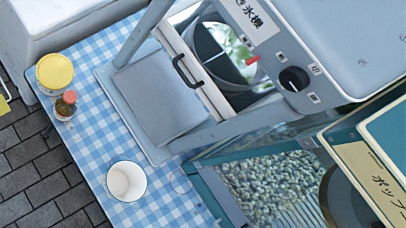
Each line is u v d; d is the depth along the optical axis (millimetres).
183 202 996
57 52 1115
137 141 1010
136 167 922
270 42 517
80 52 1113
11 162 1712
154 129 1003
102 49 1116
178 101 1025
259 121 621
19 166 1708
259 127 629
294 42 482
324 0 474
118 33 1132
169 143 980
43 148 1731
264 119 607
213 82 738
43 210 1655
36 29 979
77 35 1166
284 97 545
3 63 1767
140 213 987
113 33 1132
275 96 782
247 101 764
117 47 1119
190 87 750
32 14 990
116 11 1152
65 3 1001
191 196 1001
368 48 456
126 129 1049
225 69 783
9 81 1823
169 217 985
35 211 1653
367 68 448
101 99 1073
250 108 775
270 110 585
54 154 1724
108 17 1165
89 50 1115
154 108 1019
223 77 778
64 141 1037
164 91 1033
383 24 465
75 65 1101
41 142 1739
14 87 1813
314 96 493
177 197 999
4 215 1647
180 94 1031
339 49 455
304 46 471
